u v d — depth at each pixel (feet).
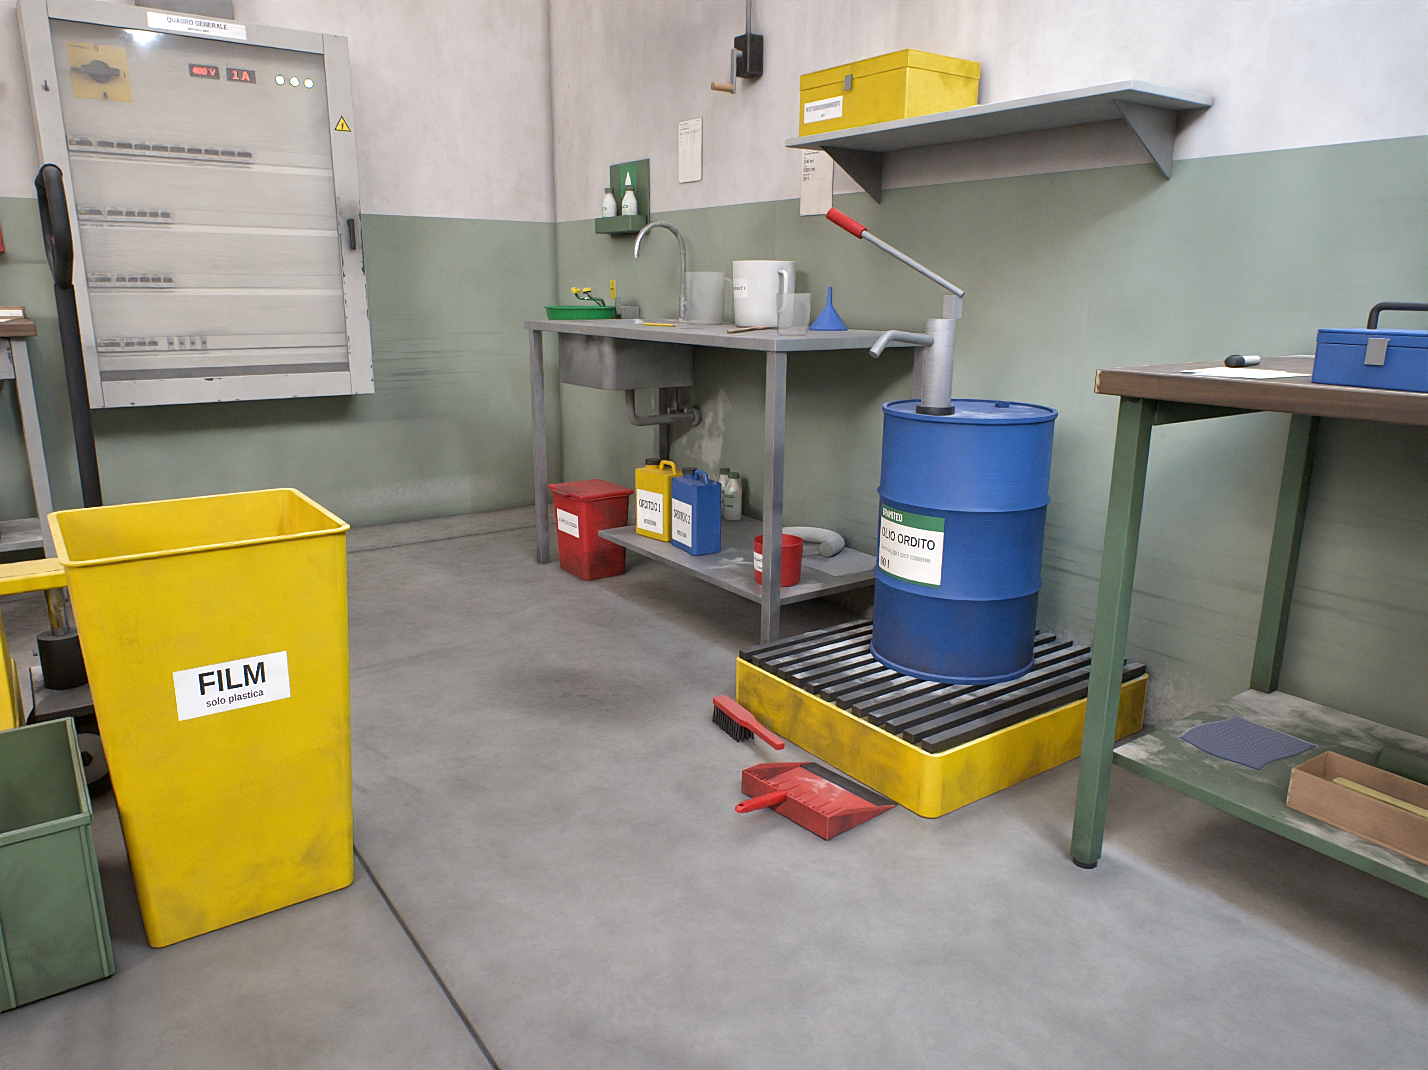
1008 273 8.366
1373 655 6.469
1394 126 5.972
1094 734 5.722
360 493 13.950
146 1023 4.627
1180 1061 4.448
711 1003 4.784
